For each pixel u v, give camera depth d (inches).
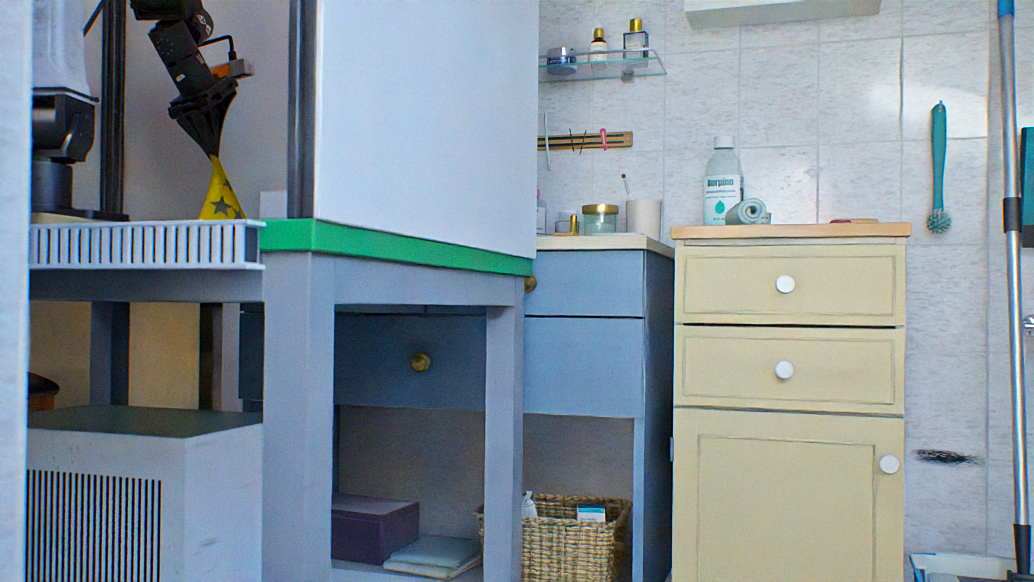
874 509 57.27
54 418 51.91
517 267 56.04
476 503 79.32
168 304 135.09
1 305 24.57
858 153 70.52
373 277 38.59
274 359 34.09
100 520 46.39
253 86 65.67
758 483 59.50
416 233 41.19
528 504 69.42
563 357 61.82
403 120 39.80
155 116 68.27
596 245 60.69
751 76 73.06
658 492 66.70
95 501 46.50
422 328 65.04
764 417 59.49
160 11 54.07
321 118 33.19
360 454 82.81
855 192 70.56
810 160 71.60
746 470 59.74
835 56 71.12
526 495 69.92
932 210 67.92
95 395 66.83
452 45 45.09
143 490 45.62
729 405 60.18
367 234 37.19
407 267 41.81
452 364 64.30
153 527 45.39
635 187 75.84
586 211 73.30
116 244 34.45
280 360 34.01
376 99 37.33
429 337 64.86
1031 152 64.42
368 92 36.66
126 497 45.91
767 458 59.35
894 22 69.84
